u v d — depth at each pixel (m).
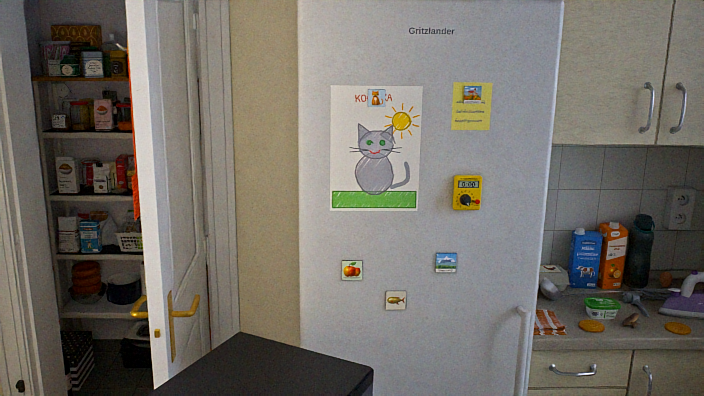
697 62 1.835
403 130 1.520
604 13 1.792
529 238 1.600
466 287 1.630
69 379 3.114
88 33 3.208
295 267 2.329
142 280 3.524
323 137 1.520
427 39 1.467
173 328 1.718
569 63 1.826
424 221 1.581
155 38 1.543
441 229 1.588
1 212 2.230
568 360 1.961
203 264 2.249
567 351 1.953
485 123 1.521
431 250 1.601
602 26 1.801
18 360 2.375
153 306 1.620
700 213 2.311
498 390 1.710
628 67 1.833
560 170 2.255
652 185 2.278
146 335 3.460
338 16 1.449
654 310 2.102
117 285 3.446
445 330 1.660
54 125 3.192
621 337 1.921
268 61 2.136
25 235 2.334
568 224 2.308
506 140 1.534
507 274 1.624
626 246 2.336
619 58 1.826
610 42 1.813
